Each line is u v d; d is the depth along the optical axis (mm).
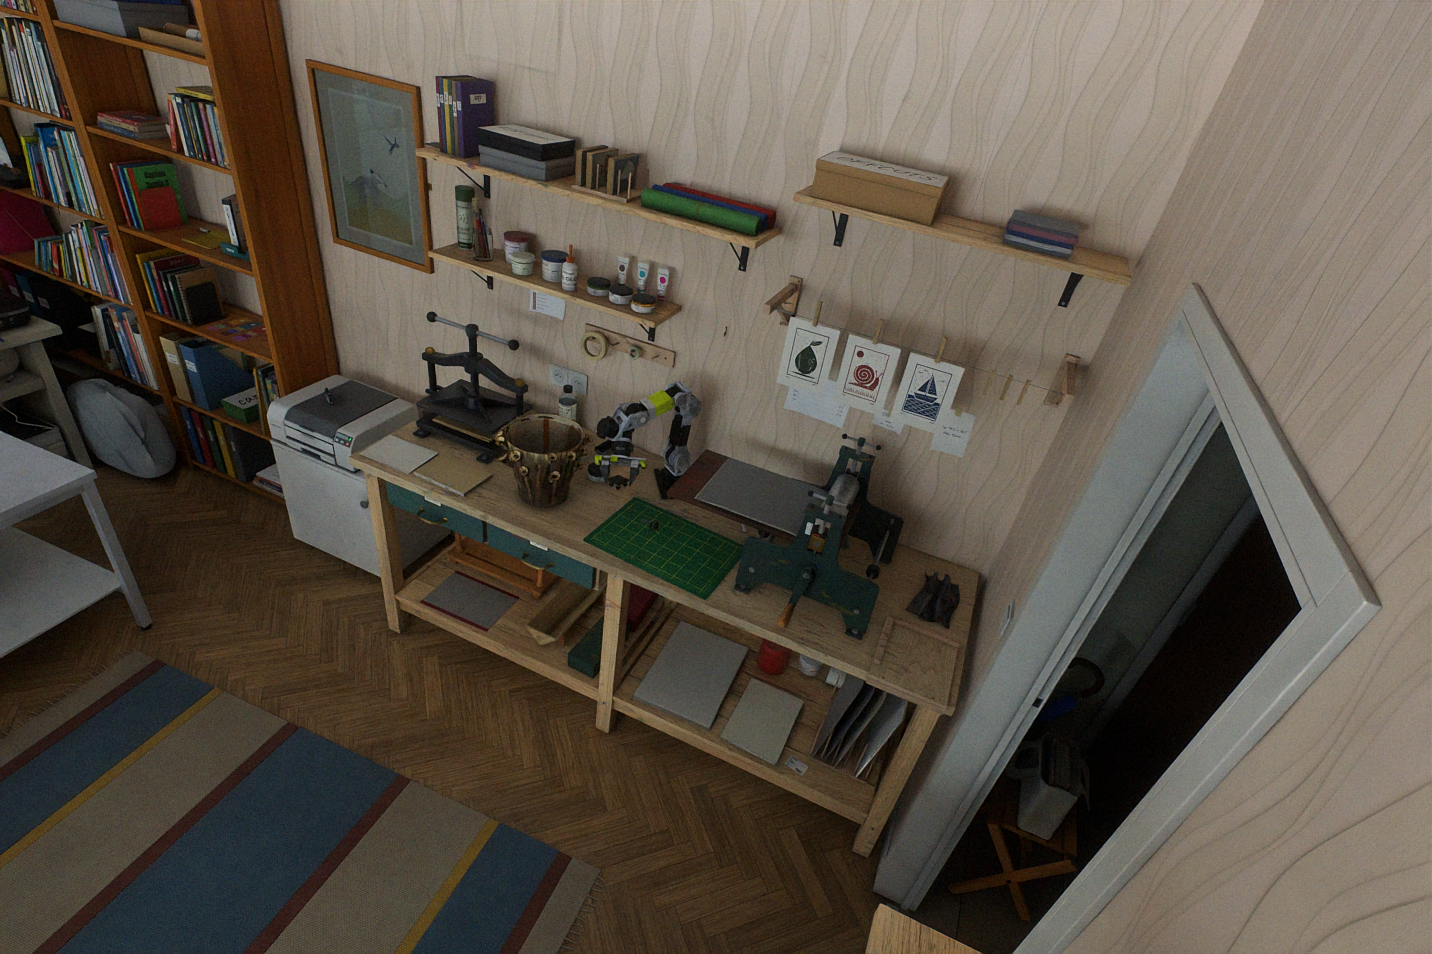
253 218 2614
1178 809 667
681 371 2533
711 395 2532
